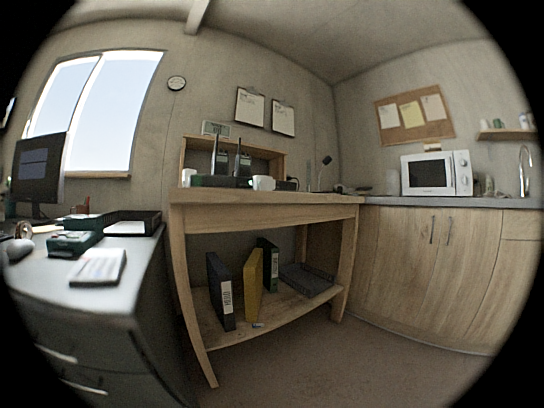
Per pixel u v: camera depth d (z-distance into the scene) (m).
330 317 0.886
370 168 1.320
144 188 0.679
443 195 0.520
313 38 0.917
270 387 0.380
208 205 0.393
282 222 0.527
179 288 0.338
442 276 0.411
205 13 0.599
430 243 0.505
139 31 0.453
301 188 1.293
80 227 0.232
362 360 0.460
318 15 0.647
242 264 1.007
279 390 0.361
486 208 0.247
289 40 0.976
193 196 0.335
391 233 0.704
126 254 0.259
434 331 0.334
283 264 1.202
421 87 0.732
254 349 0.638
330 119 1.556
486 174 0.388
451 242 0.404
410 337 0.471
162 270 0.538
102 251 0.201
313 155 1.378
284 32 0.882
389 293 0.652
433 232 0.497
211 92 0.855
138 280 0.179
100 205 0.530
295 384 0.392
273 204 0.506
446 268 0.402
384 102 1.092
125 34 0.393
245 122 0.972
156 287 0.355
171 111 0.730
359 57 1.025
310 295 0.753
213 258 0.634
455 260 0.368
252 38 0.958
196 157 0.837
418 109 0.822
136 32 0.442
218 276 0.485
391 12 0.369
